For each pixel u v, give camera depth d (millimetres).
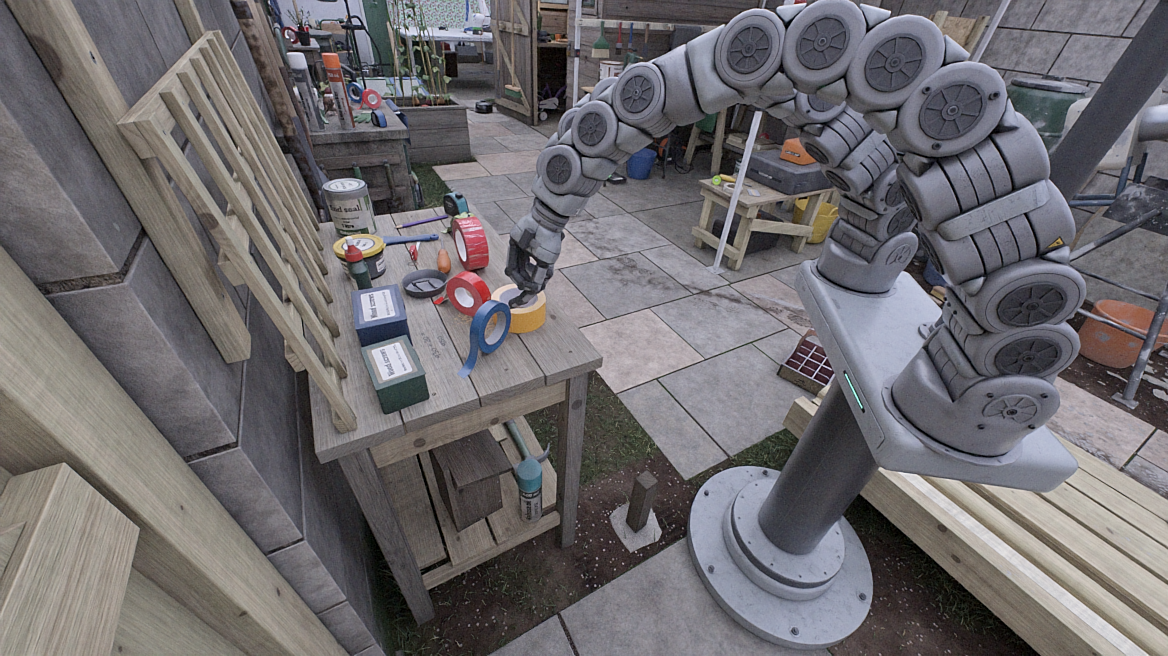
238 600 495
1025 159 437
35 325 320
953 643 1191
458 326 895
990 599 1091
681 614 1201
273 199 774
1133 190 1984
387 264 1070
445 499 1128
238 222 547
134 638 367
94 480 340
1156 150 2502
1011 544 1153
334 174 2093
